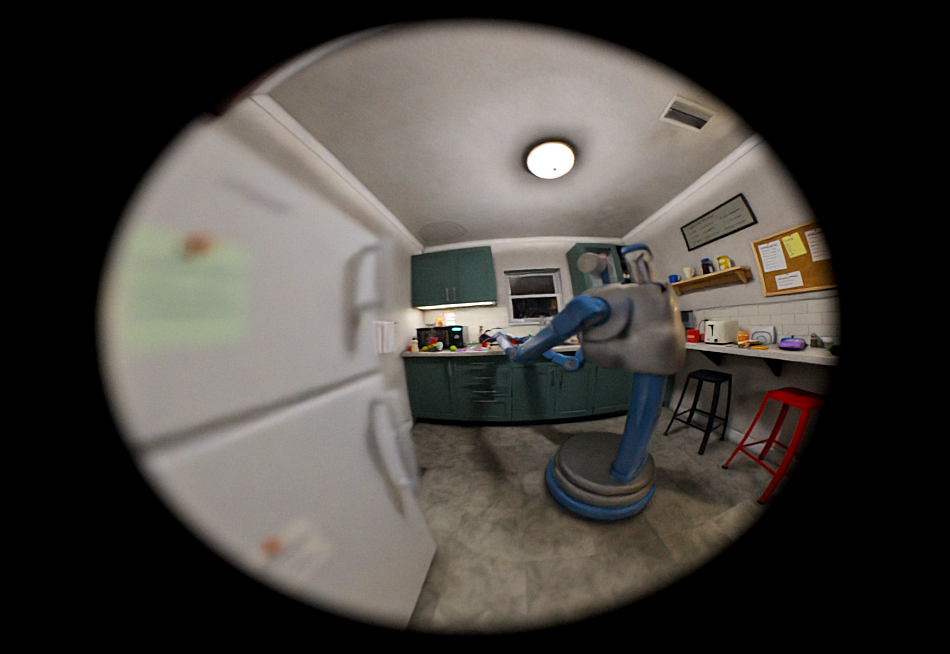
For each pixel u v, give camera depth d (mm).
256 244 119
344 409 240
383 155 676
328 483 157
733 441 426
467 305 1973
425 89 292
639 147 472
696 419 810
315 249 204
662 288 443
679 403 805
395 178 901
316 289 214
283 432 133
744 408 442
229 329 101
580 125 446
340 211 816
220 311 92
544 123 478
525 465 921
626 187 863
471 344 1803
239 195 81
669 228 1013
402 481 312
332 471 173
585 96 264
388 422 348
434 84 270
